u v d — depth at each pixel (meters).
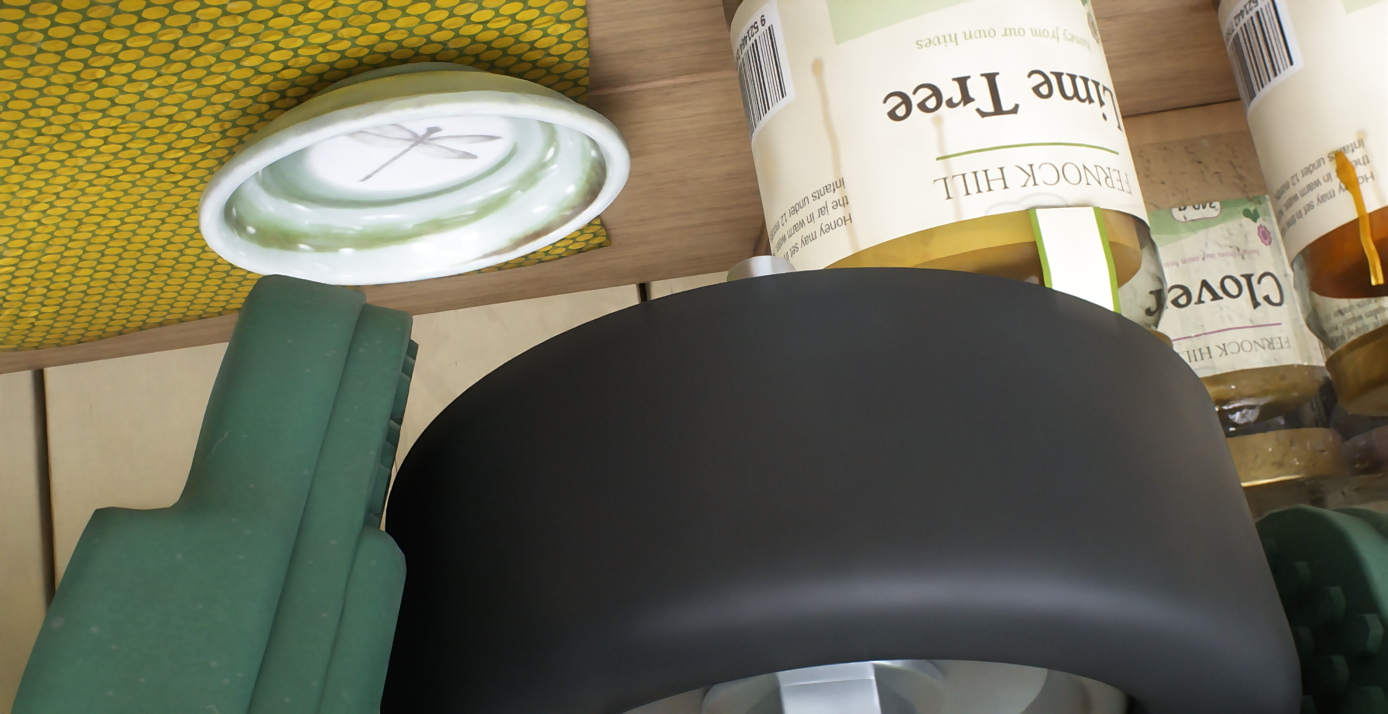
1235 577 0.092
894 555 0.084
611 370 0.095
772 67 0.303
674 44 0.361
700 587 0.085
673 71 0.375
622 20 0.347
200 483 0.089
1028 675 0.110
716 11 0.349
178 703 0.076
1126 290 0.443
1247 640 0.091
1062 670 0.090
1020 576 0.084
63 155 0.362
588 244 0.471
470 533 0.096
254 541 0.085
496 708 0.091
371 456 0.093
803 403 0.089
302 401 0.094
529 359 0.099
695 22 0.353
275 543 0.085
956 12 0.285
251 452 0.091
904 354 0.091
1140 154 0.440
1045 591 0.084
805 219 0.293
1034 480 0.087
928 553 0.084
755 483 0.087
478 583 0.094
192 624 0.080
